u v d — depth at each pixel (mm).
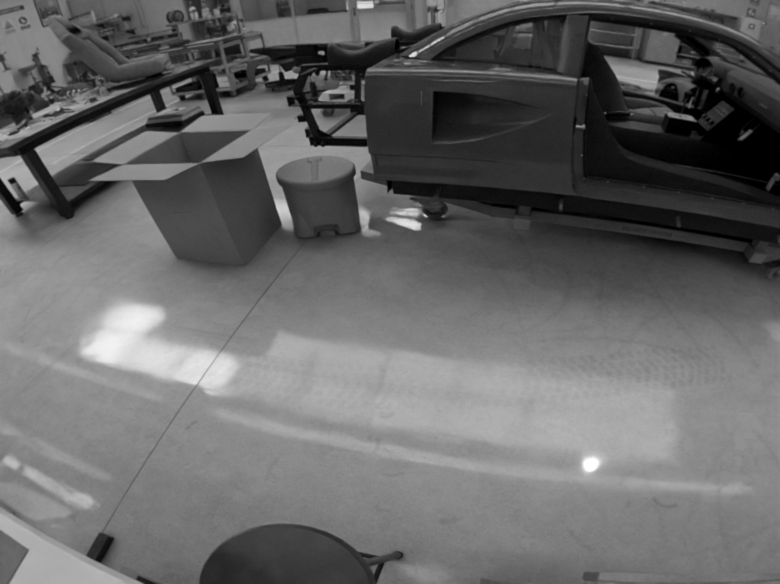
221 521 1069
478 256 1950
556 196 1550
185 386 1456
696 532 940
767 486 1007
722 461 1106
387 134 1385
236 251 1898
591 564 919
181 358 1558
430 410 1356
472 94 1219
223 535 1034
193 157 1939
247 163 1782
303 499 1130
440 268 1895
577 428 1266
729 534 913
